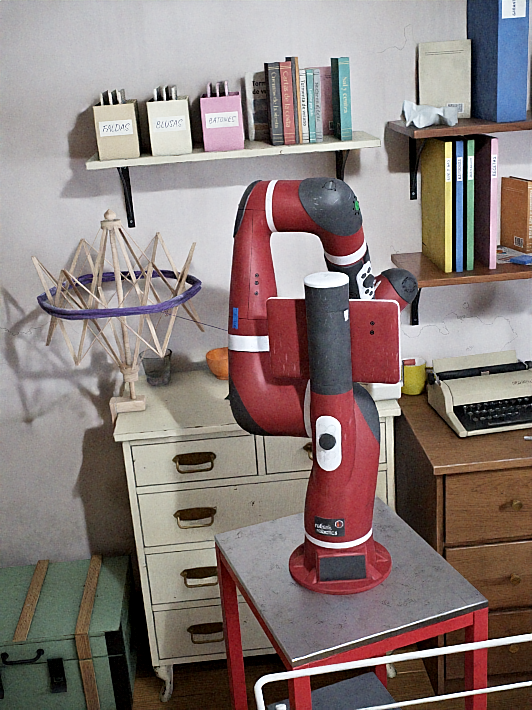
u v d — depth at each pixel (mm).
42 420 2640
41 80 2327
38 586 2571
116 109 2126
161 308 2091
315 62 2364
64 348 2572
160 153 2168
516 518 2238
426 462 2294
